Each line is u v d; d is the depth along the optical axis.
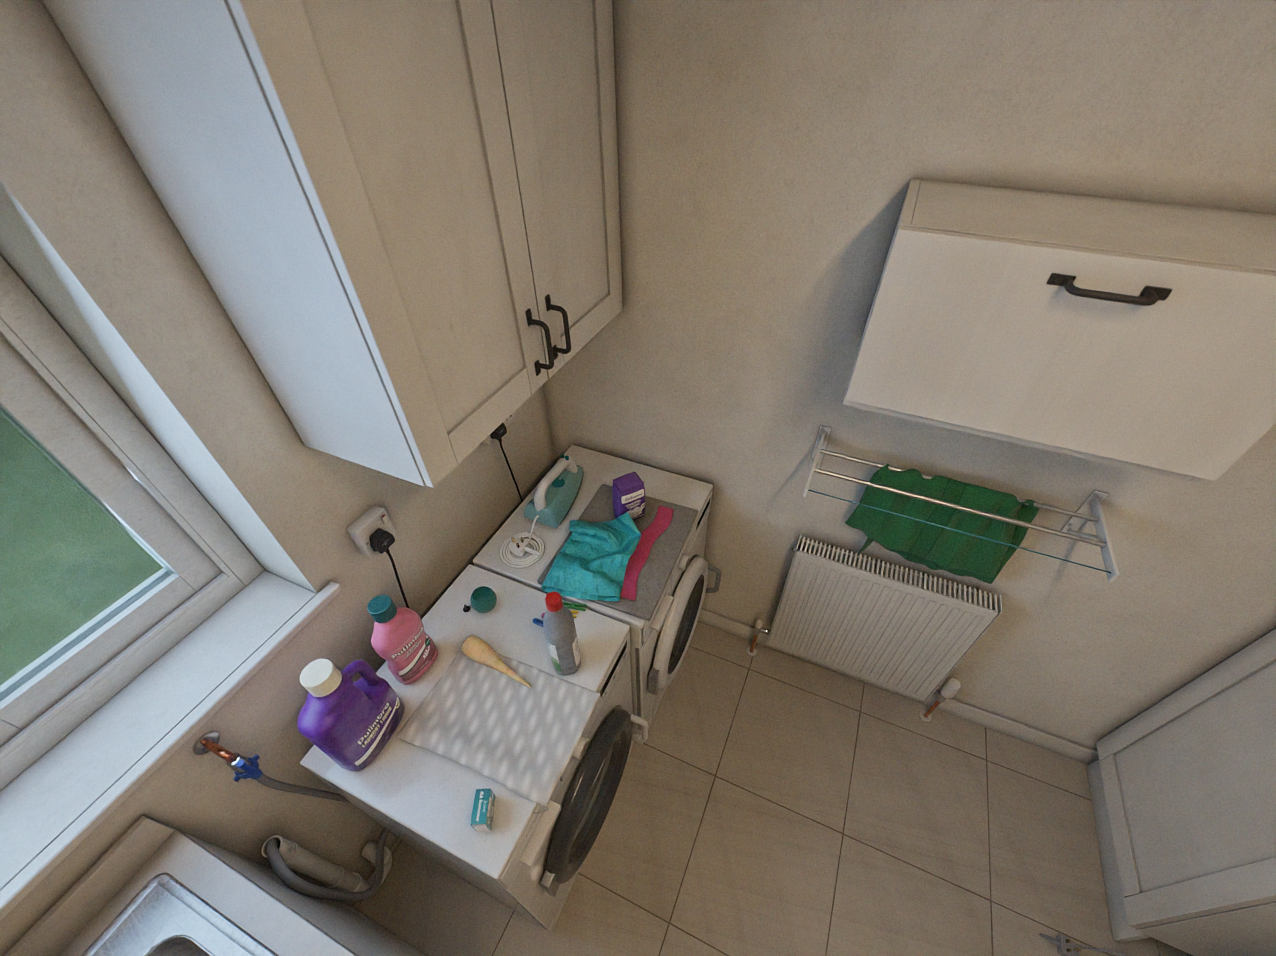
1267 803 1.201
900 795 1.839
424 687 1.242
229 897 0.915
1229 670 1.391
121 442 0.892
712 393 1.532
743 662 2.203
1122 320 0.768
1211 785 1.351
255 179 0.625
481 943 1.555
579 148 1.066
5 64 0.574
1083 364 0.824
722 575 2.074
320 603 1.144
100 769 0.898
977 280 0.808
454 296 0.860
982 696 1.917
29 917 0.824
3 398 0.761
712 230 1.234
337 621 1.239
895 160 1.011
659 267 1.346
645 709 1.779
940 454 1.368
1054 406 0.881
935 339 0.888
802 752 1.943
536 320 1.051
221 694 0.993
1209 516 1.200
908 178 1.021
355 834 1.532
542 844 1.091
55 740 0.924
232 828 1.129
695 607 1.993
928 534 1.425
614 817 1.791
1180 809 1.420
